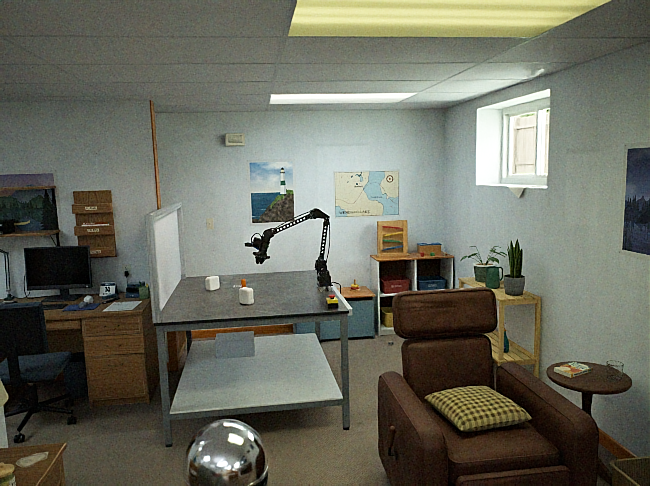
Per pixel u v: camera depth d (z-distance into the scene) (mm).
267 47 2632
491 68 3380
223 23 2189
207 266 5517
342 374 3469
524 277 3888
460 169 5268
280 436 3471
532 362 3923
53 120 4263
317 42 2561
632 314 2949
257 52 2736
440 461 2237
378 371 4536
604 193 3135
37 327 3447
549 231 3736
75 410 3947
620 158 2986
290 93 4210
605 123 3097
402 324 2952
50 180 4322
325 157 5520
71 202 4368
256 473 2137
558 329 3682
